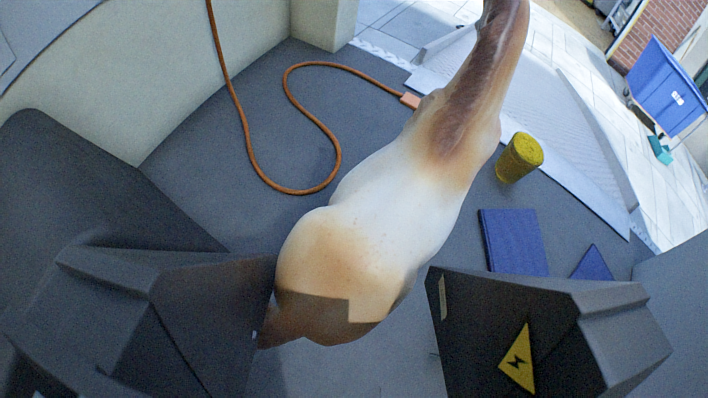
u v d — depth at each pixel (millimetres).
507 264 441
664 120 1574
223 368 63
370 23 1692
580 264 454
